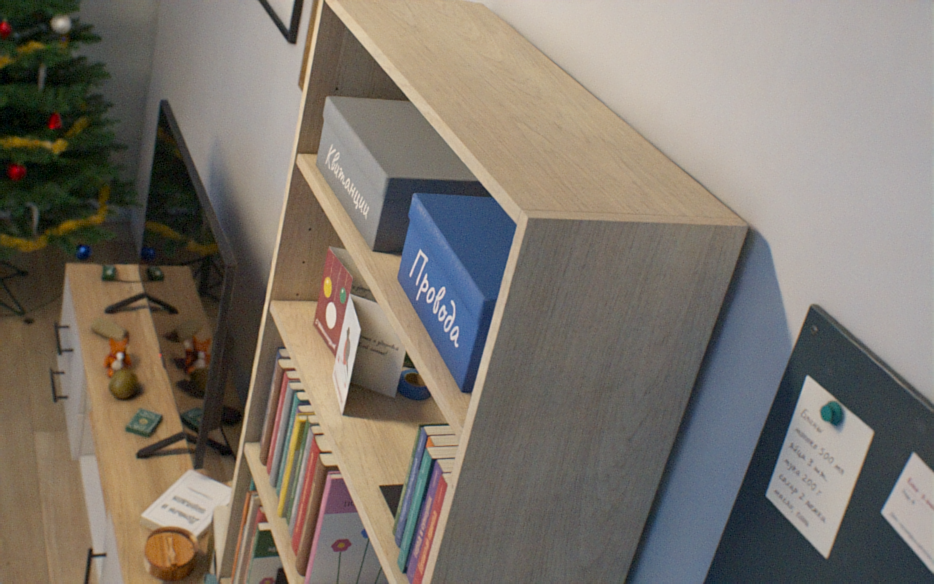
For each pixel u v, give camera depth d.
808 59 1.299
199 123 4.032
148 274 3.539
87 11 4.712
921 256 1.144
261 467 2.167
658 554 1.516
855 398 1.199
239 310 3.453
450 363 1.473
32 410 3.862
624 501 1.477
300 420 1.976
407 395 1.915
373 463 1.745
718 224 1.330
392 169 1.704
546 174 1.358
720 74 1.440
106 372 3.301
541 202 1.281
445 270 1.495
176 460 3.024
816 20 1.290
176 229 3.198
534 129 1.487
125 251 4.917
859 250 1.218
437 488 1.461
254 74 3.407
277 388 2.109
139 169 5.046
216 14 3.868
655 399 1.417
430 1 1.942
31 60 3.778
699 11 1.484
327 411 1.838
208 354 2.808
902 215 1.168
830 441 1.227
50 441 3.742
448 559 1.420
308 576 1.892
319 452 1.880
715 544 1.412
